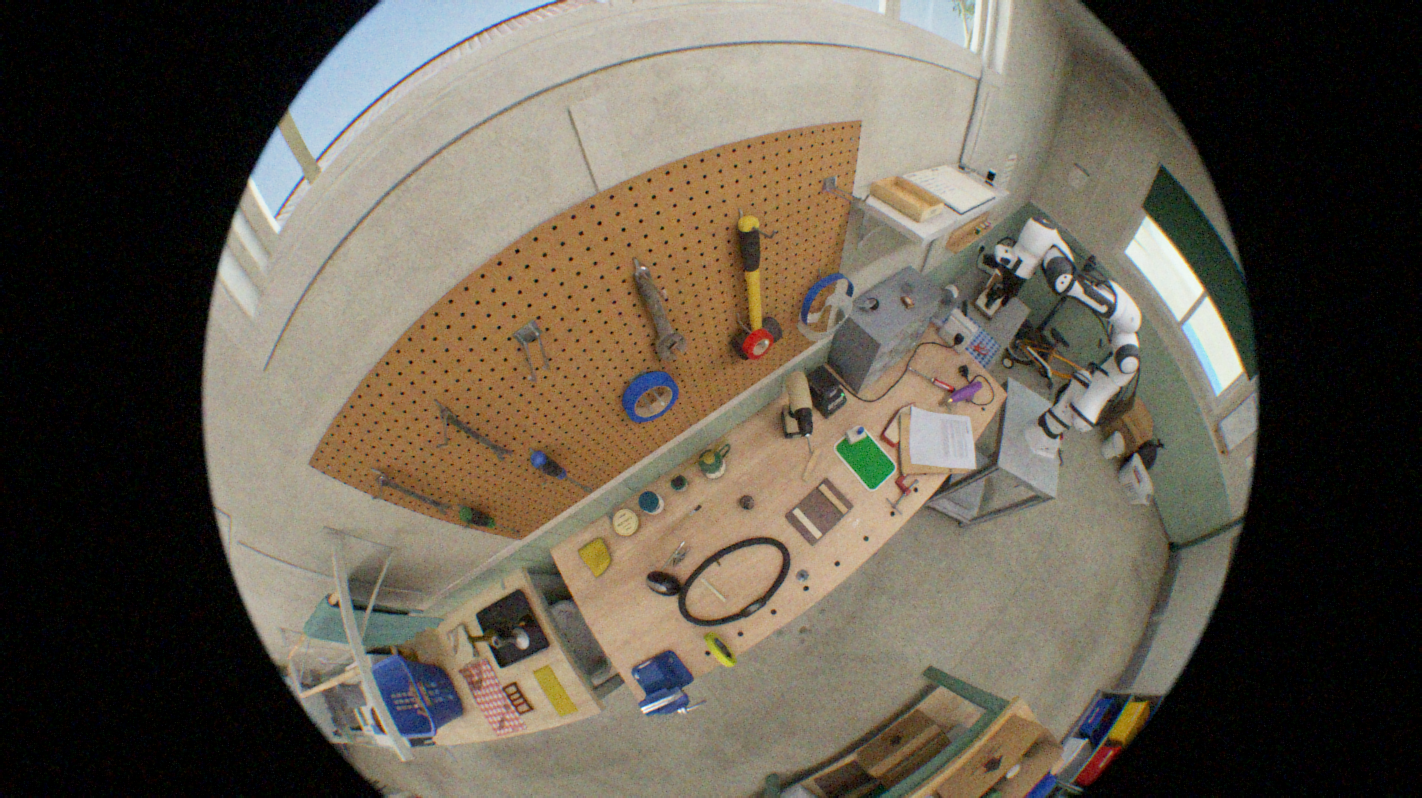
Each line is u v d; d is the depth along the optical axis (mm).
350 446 252
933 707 979
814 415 1124
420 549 523
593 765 1030
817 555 908
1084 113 629
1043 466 950
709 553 941
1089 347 1758
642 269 420
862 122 442
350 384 232
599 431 653
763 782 979
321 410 200
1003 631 1231
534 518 731
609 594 891
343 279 162
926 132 535
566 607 1332
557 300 386
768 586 878
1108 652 719
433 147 157
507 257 297
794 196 489
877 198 554
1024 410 1077
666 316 539
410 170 155
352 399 229
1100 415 1757
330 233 116
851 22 243
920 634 1368
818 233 601
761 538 933
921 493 954
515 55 139
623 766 1048
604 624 842
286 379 130
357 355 224
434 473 414
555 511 773
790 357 948
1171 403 916
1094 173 908
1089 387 656
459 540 614
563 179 291
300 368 148
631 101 258
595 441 669
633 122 282
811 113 386
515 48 148
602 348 501
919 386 1136
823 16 229
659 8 185
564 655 783
